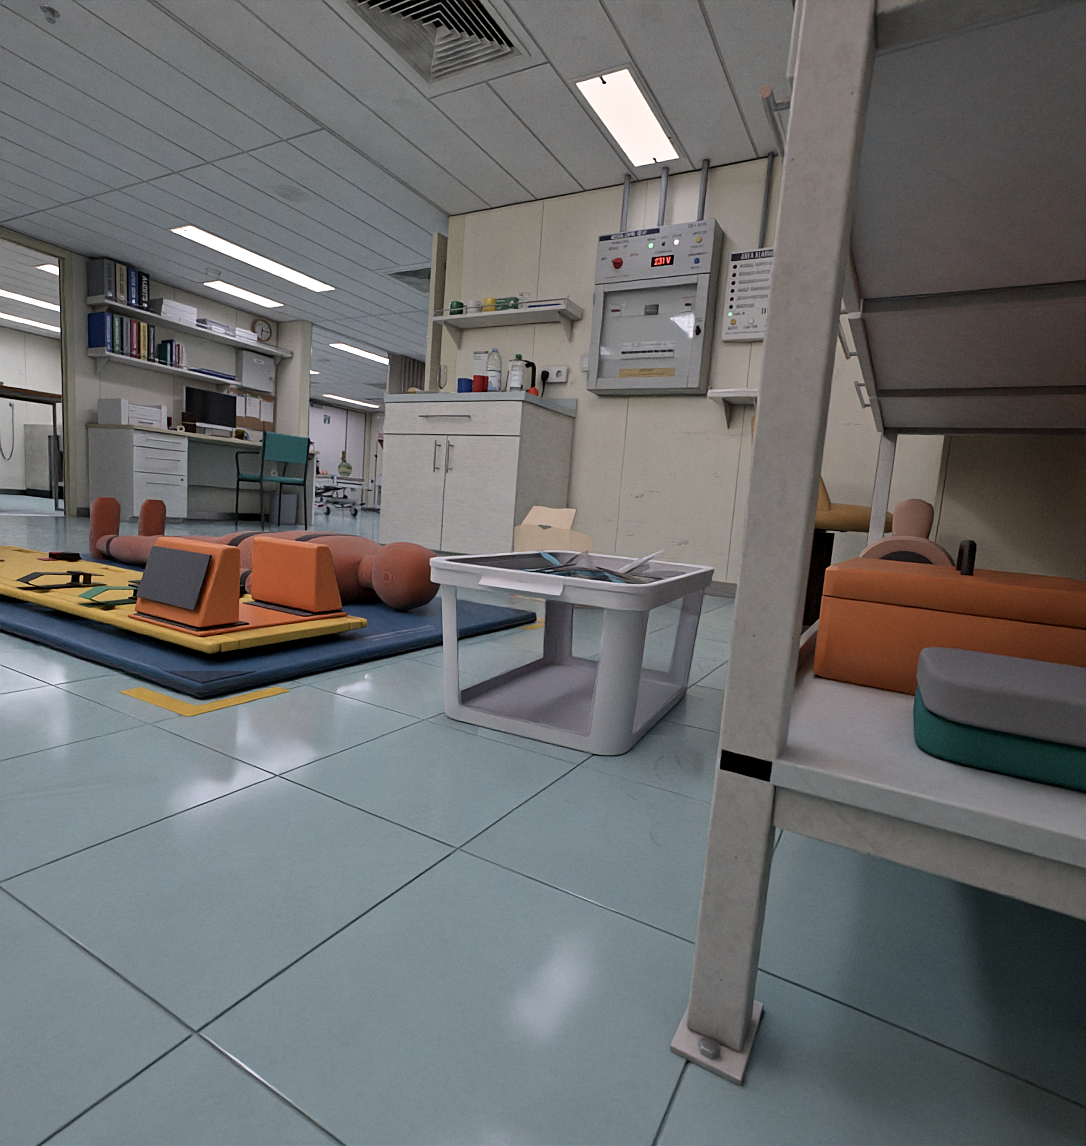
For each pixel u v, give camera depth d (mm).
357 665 1400
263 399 6601
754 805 431
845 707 561
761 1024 483
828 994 520
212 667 1190
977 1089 446
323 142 3139
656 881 663
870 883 690
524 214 3597
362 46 2451
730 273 3024
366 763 895
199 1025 444
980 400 1402
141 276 5228
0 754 836
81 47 2621
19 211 4339
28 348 8180
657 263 3095
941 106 464
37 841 647
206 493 6207
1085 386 1219
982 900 677
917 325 940
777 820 429
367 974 502
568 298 3501
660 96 2595
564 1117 398
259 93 2798
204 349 6008
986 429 1749
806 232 391
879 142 510
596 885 647
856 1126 409
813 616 2364
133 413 5112
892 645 625
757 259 2961
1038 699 407
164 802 742
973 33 398
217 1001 465
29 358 8201
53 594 1534
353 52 2489
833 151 381
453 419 3261
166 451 5161
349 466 9677
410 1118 390
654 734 1111
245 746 919
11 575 1748
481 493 3208
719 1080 433
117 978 481
